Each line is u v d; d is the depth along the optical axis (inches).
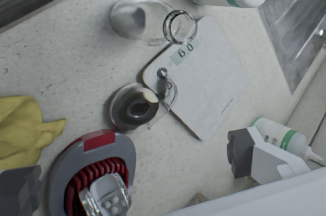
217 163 22.37
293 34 35.12
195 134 19.88
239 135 4.90
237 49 22.53
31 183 3.61
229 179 24.01
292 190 3.30
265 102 27.23
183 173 19.42
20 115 11.26
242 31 22.75
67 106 12.82
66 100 12.76
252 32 23.91
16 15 35.81
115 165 14.11
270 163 4.45
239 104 23.75
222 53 20.15
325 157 27.20
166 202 18.50
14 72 11.09
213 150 21.74
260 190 3.27
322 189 3.37
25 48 11.27
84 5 12.84
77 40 12.80
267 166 4.50
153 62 15.57
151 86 15.62
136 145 16.06
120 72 14.69
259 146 4.62
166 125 17.65
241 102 23.95
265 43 25.82
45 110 12.13
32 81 11.61
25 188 3.40
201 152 20.65
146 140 16.57
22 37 11.15
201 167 20.87
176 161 18.74
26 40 11.26
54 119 12.46
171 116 17.88
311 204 3.12
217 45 19.60
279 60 28.28
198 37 18.03
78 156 12.85
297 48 32.62
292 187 3.35
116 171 14.28
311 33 34.30
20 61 11.20
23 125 11.18
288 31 35.95
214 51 19.44
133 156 15.21
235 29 21.98
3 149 10.56
